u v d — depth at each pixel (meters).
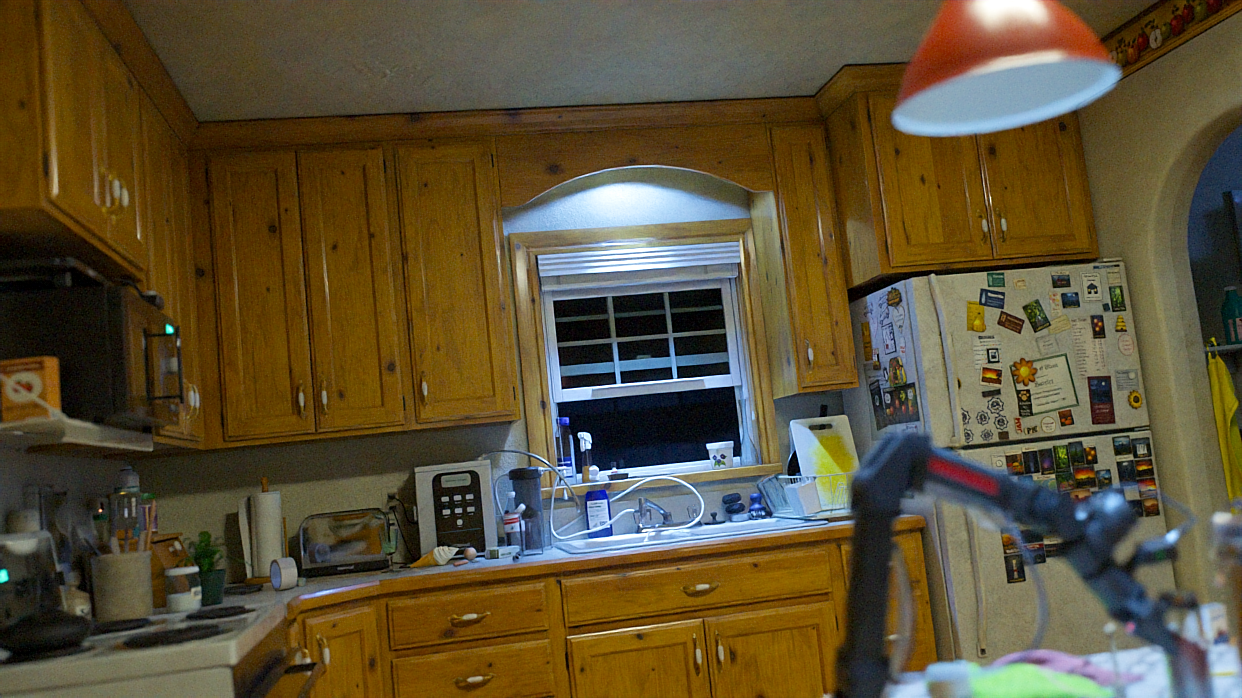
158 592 3.092
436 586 3.276
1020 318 3.590
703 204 4.247
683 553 3.418
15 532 2.610
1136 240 3.638
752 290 4.221
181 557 3.367
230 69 3.195
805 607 3.475
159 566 3.101
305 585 3.344
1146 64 3.518
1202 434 3.524
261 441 3.552
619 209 4.185
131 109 2.864
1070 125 3.857
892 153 3.723
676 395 4.266
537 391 4.023
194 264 3.586
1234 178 4.680
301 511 3.842
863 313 3.938
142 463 3.771
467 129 3.787
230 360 3.548
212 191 3.608
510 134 3.825
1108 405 3.604
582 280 4.111
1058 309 3.618
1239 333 4.410
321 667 2.683
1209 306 4.579
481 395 3.683
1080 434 3.646
